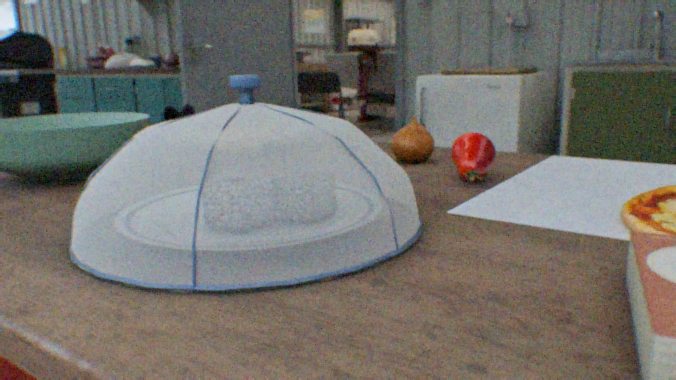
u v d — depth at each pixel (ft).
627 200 2.185
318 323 1.223
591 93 7.341
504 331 1.169
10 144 2.480
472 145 2.558
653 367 0.901
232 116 1.703
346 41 35.873
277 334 1.178
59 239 1.858
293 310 1.289
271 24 12.407
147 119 2.895
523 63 10.000
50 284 1.475
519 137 8.212
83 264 1.559
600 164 2.914
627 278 1.390
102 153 2.647
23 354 1.232
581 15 9.308
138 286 1.426
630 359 1.051
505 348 1.101
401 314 1.257
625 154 7.245
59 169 2.586
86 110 14.612
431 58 11.050
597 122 7.367
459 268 1.524
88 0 17.307
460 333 1.165
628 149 7.213
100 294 1.404
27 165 2.537
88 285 1.463
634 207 1.990
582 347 1.098
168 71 12.337
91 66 15.065
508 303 1.301
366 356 1.082
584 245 1.687
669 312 0.960
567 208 2.089
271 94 12.680
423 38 11.072
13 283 1.488
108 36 17.260
